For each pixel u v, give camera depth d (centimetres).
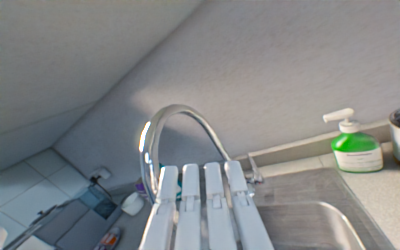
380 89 31.9
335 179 33.6
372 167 30.2
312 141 40.0
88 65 29.2
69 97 38.4
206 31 35.7
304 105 38.0
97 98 54.2
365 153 29.2
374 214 25.6
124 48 31.2
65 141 84.6
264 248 7.0
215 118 47.7
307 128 40.8
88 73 32.3
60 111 44.3
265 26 32.0
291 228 38.1
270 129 44.2
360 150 29.3
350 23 28.1
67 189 92.4
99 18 19.7
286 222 37.7
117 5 19.5
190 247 7.2
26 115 33.7
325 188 33.2
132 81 49.5
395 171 29.2
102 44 25.5
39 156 87.3
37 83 25.1
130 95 52.9
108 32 23.5
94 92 46.1
